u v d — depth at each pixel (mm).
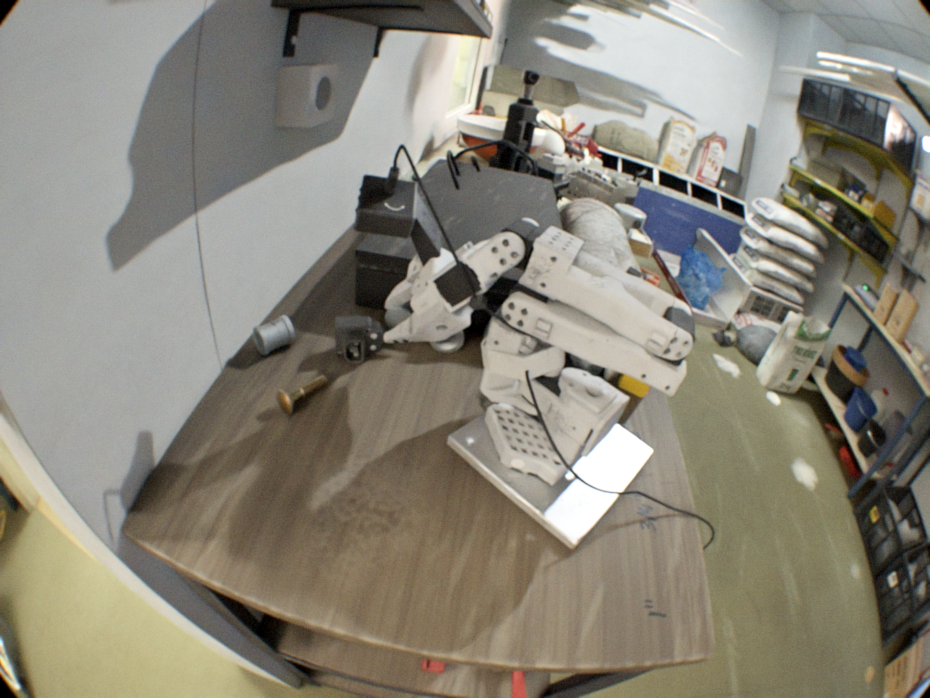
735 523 1370
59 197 136
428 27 489
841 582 1071
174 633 741
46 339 150
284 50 321
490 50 2175
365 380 418
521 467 344
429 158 1180
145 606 763
